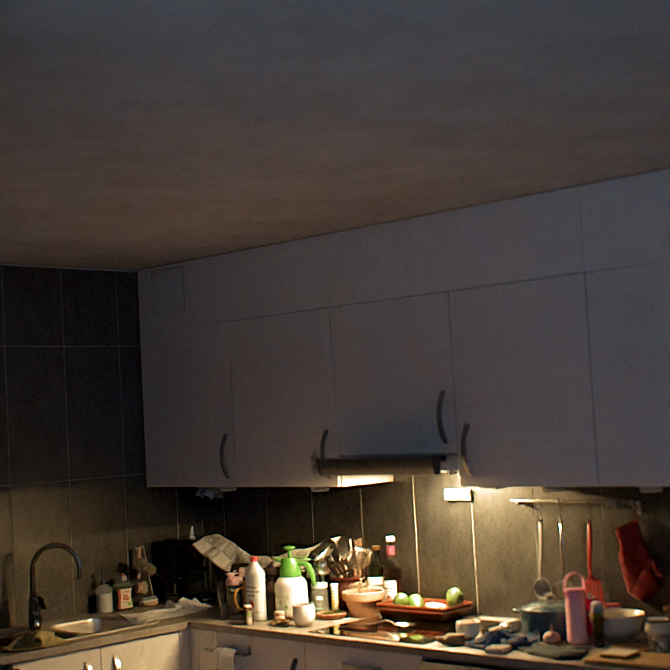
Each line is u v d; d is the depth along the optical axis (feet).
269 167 12.567
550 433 14.791
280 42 8.427
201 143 11.331
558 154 12.687
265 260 18.171
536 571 16.243
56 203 13.924
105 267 19.651
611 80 9.882
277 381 17.973
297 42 8.447
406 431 16.312
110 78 9.074
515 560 16.470
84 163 11.916
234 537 20.234
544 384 14.854
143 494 19.968
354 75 9.340
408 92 9.919
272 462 18.032
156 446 19.852
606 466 14.271
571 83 9.909
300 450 17.644
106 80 9.121
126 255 18.414
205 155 11.846
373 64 9.074
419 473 15.670
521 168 13.326
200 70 8.992
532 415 14.967
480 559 16.859
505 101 10.377
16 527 18.333
